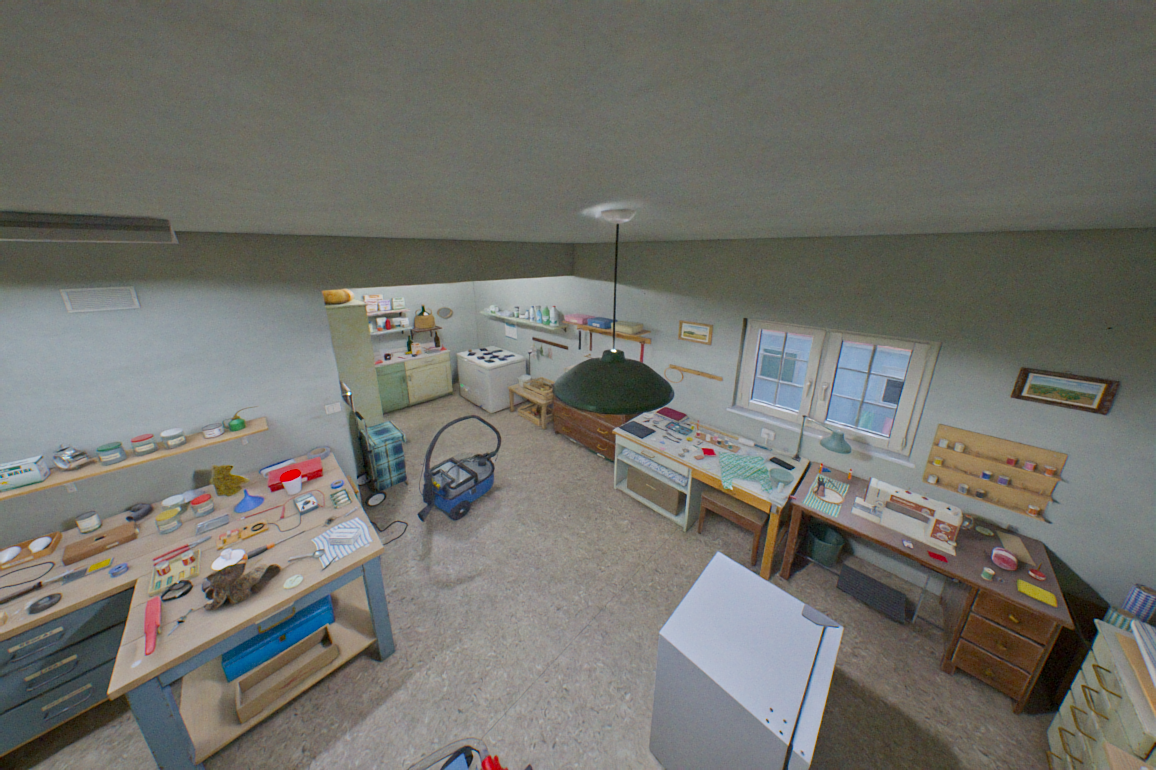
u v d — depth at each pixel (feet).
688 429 9.047
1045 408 5.295
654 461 8.741
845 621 6.124
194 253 5.769
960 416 5.957
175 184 1.791
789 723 3.219
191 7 0.500
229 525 5.469
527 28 0.545
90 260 5.068
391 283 7.983
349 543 5.089
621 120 0.920
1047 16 0.515
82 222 3.329
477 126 0.966
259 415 6.751
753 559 7.183
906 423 6.609
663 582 6.844
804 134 1.025
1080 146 1.133
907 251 6.056
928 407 6.223
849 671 5.390
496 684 5.218
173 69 0.669
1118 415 4.854
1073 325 4.984
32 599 4.296
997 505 5.708
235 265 6.136
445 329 16.459
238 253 6.134
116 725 4.757
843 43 0.582
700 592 4.463
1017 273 5.255
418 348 14.686
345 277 7.330
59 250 4.873
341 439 7.849
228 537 5.182
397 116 0.896
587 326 10.804
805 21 0.527
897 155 1.241
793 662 3.700
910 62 0.640
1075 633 4.903
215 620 4.054
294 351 6.952
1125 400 4.793
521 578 6.922
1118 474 4.940
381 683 5.228
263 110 0.860
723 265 8.341
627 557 7.406
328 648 5.009
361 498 9.173
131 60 0.638
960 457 6.019
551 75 0.689
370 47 0.596
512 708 4.943
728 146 1.141
